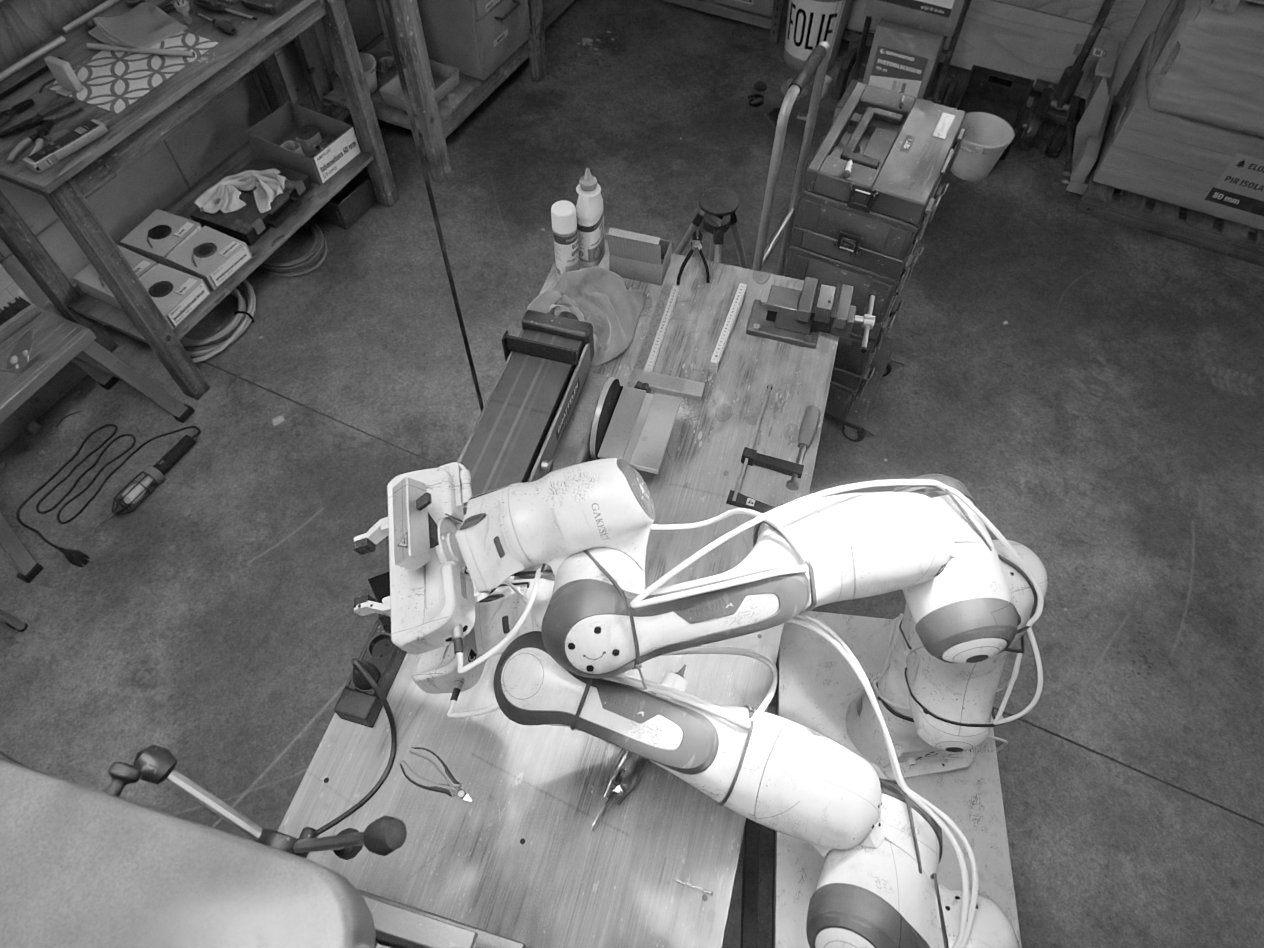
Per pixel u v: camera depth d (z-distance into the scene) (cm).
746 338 174.2
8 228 232.3
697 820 121.0
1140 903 191.9
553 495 81.9
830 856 85.5
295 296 294.8
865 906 77.7
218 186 277.8
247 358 278.3
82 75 220.7
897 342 288.5
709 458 156.9
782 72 380.7
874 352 249.6
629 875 116.8
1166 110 291.3
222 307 291.1
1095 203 324.1
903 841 84.4
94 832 56.4
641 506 82.0
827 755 83.9
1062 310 299.0
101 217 267.7
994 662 105.7
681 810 121.7
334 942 53.1
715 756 84.1
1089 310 299.3
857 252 201.4
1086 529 247.9
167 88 218.3
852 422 251.7
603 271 178.9
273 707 213.2
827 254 206.9
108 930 53.2
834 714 148.3
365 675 121.4
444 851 118.0
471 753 125.7
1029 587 93.9
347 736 126.7
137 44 227.2
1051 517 250.0
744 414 163.0
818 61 194.5
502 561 80.8
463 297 296.3
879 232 195.3
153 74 221.6
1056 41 354.3
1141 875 195.3
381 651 131.8
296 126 309.4
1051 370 282.8
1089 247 318.2
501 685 89.3
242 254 266.9
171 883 54.8
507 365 138.1
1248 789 206.7
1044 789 205.8
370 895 111.8
